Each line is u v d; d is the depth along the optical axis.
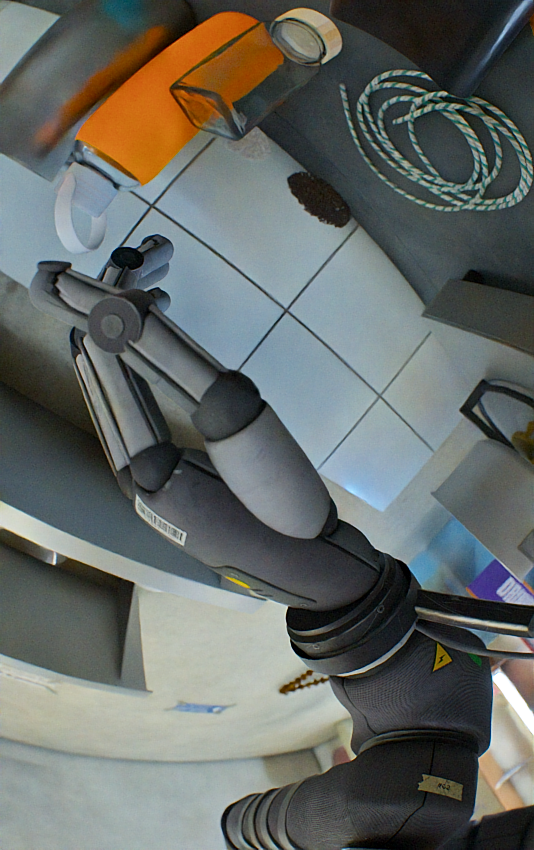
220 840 0.884
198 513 0.102
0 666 0.571
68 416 0.391
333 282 0.406
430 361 0.505
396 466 0.584
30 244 0.285
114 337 0.088
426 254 0.333
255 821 0.135
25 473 0.269
